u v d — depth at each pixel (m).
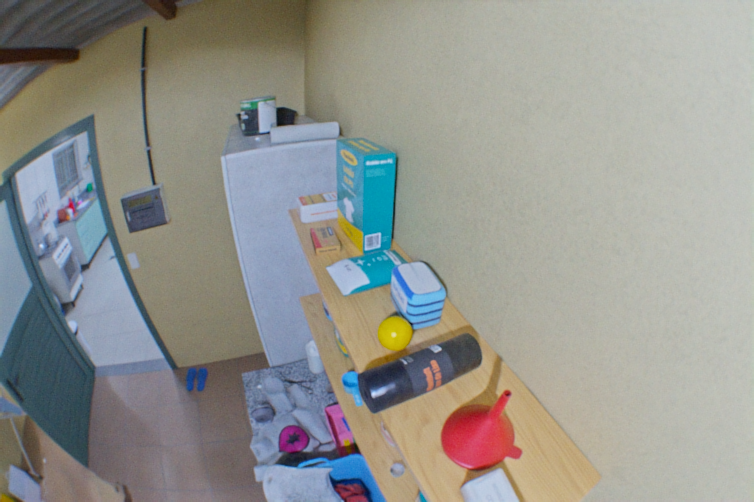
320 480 0.799
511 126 0.400
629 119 0.221
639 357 0.249
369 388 0.394
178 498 1.181
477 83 0.436
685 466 0.122
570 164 0.322
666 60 0.137
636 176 0.235
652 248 0.230
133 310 2.697
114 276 3.169
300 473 0.755
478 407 0.390
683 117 0.149
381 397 0.393
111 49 0.888
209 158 1.589
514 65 0.353
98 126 1.104
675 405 0.179
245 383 1.266
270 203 1.039
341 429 1.105
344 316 0.602
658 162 0.201
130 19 0.881
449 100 0.515
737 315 0.108
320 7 1.095
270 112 1.087
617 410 0.274
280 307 1.277
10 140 0.578
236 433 1.791
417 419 0.414
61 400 1.066
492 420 0.336
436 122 0.571
